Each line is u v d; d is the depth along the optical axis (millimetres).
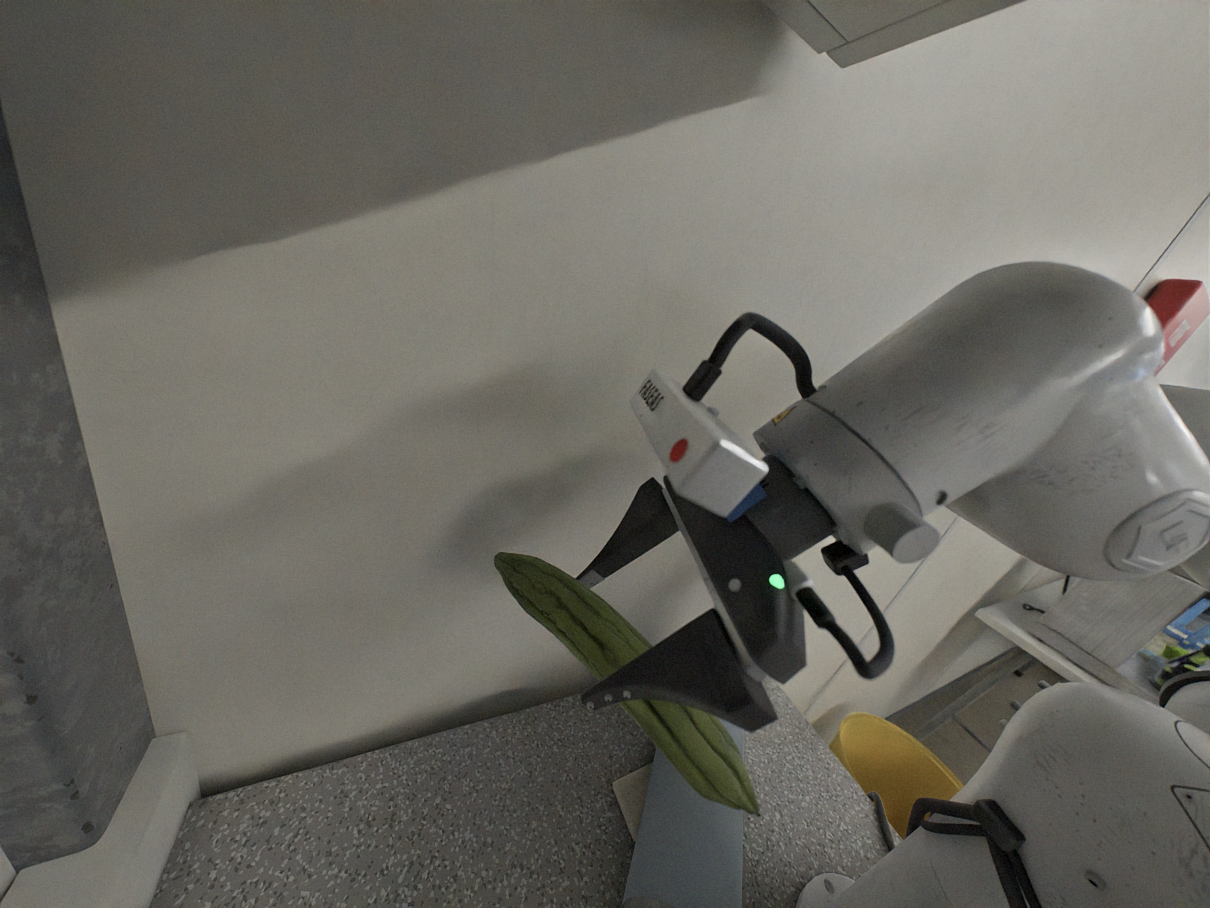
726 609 161
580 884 296
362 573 272
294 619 267
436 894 272
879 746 1089
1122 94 363
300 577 254
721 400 336
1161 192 478
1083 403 138
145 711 250
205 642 249
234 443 204
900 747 1063
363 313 201
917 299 381
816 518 170
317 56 154
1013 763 212
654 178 228
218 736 287
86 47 133
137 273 162
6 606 150
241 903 246
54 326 159
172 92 144
